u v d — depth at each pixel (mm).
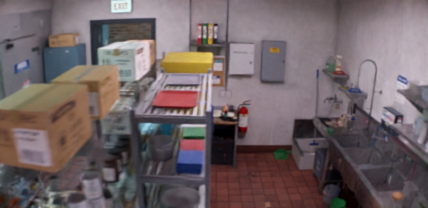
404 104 2884
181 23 4816
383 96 3360
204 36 4597
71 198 1254
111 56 2501
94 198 1447
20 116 1070
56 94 1272
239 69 4855
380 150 3279
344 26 4523
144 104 2130
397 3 2929
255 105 5169
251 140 5339
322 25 4796
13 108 1077
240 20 4798
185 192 2336
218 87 5091
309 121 5212
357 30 4059
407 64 2819
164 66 2971
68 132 1242
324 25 4796
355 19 4103
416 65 2647
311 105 5164
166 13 4773
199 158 2063
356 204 3779
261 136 5318
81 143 1376
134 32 7418
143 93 3066
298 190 4218
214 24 4548
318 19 4771
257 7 4739
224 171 4757
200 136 2435
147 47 2861
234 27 4828
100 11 4756
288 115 5214
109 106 1844
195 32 4854
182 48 4923
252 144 5359
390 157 3032
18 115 1068
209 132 1858
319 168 4249
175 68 2976
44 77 4670
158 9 4756
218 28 4835
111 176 1800
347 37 4429
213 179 4529
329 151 3871
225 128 5235
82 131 1390
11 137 1098
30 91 1312
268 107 5177
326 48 4898
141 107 2036
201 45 4629
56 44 4545
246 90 5101
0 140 1107
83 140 1400
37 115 1065
